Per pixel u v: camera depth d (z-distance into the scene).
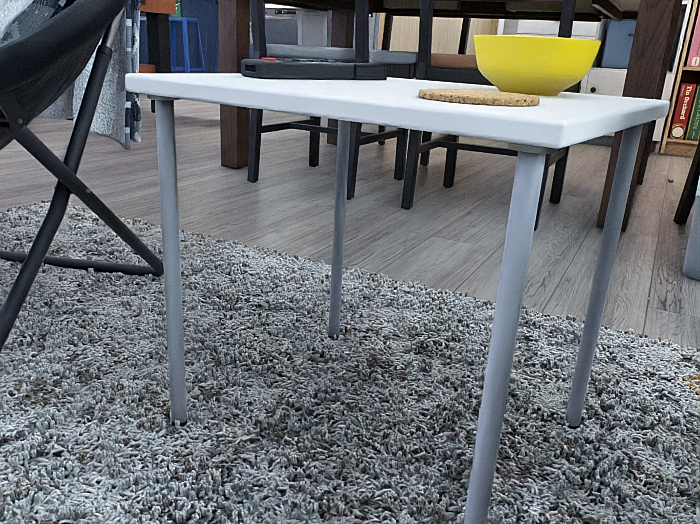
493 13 2.516
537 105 0.498
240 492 0.658
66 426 0.747
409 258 1.474
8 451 0.696
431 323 1.097
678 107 3.357
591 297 0.746
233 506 0.622
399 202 2.014
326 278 1.287
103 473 0.675
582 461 0.742
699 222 1.393
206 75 0.665
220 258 1.355
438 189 2.238
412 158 1.878
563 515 0.651
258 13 2.005
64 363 0.905
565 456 0.749
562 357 0.975
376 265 1.413
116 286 1.171
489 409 0.489
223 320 1.054
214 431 0.758
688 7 3.206
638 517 0.647
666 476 0.717
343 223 0.949
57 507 0.612
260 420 0.785
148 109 4.221
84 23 0.746
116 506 0.622
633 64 1.656
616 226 0.708
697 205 1.395
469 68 1.792
